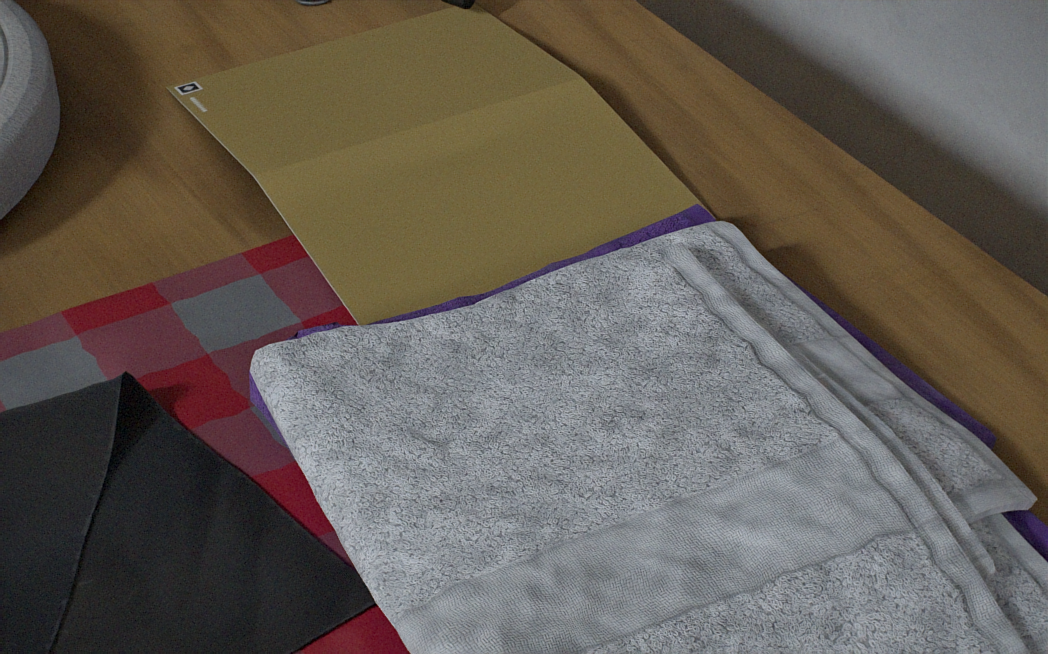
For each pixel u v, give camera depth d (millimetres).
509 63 876
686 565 601
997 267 761
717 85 871
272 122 848
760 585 598
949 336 730
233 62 902
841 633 592
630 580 596
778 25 1095
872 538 612
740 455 636
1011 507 643
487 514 619
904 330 734
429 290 759
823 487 624
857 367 688
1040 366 715
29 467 686
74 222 808
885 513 619
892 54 1017
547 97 847
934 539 615
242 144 833
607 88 873
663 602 591
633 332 687
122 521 664
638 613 588
